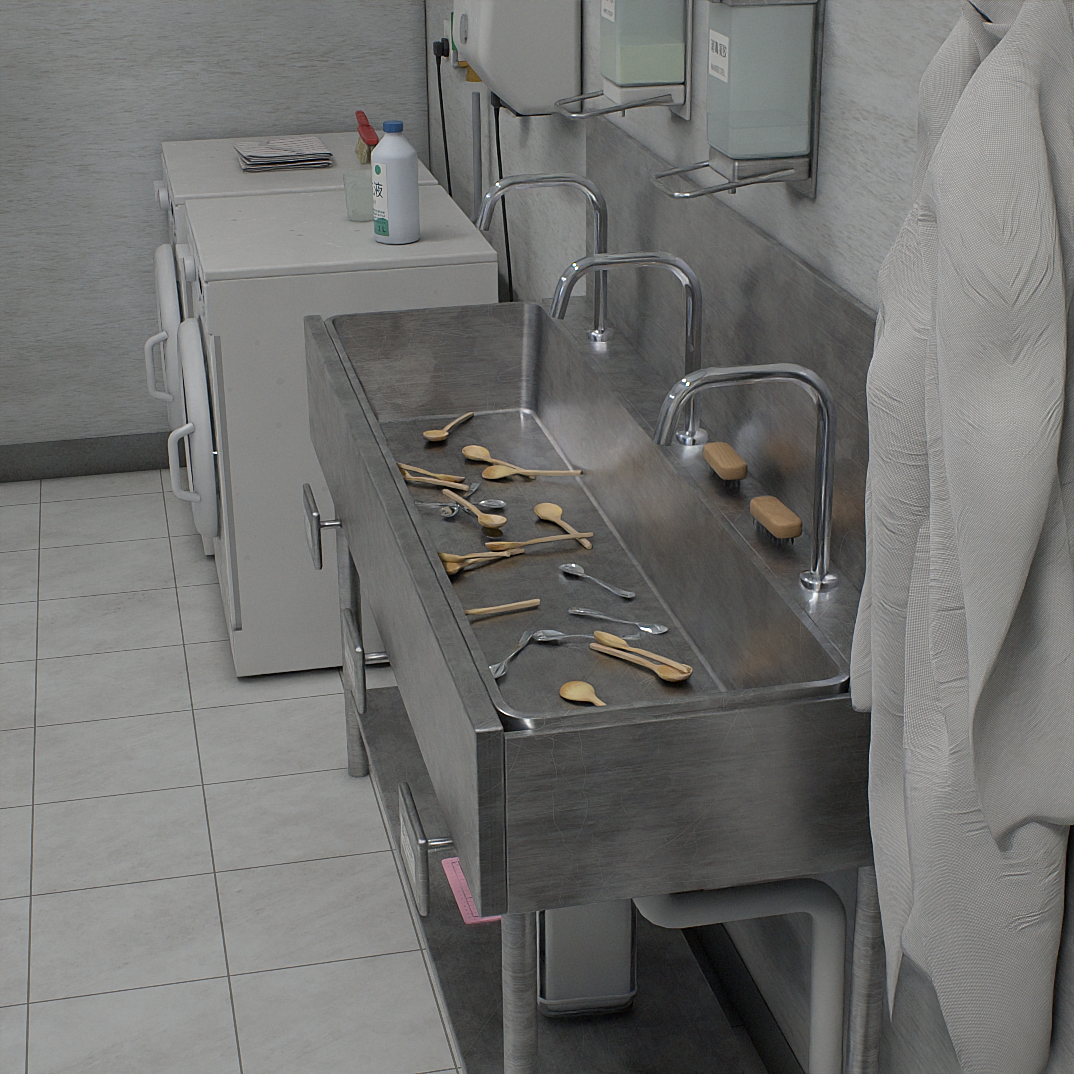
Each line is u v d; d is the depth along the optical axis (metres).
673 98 2.706
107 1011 2.921
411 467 3.082
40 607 4.261
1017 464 1.537
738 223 2.517
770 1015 2.735
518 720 1.947
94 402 4.941
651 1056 2.525
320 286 3.641
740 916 2.228
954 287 1.524
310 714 3.789
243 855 3.319
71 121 4.671
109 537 4.624
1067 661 1.640
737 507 2.456
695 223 2.701
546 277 3.715
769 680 2.251
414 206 3.735
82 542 4.597
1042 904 1.755
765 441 2.493
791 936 2.618
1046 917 1.761
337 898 3.195
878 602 1.766
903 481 1.690
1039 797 1.701
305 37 4.718
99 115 4.680
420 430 3.295
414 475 3.099
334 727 3.739
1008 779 1.710
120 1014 2.914
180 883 3.241
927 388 1.620
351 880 3.244
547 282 3.710
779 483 2.454
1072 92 1.526
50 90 4.634
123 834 3.386
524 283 3.919
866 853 2.082
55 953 3.060
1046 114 1.532
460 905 2.846
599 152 3.183
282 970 3.012
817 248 2.278
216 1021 2.896
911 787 1.784
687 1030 2.574
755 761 2.007
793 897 2.236
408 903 3.180
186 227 4.105
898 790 1.860
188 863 3.298
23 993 2.964
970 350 1.535
